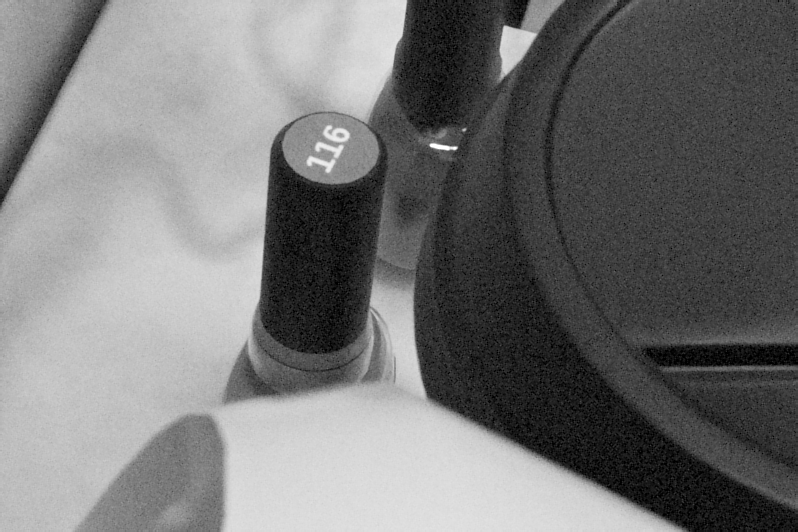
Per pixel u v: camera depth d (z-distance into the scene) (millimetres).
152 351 354
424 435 112
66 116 383
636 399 188
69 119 383
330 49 398
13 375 348
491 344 202
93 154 378
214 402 349
